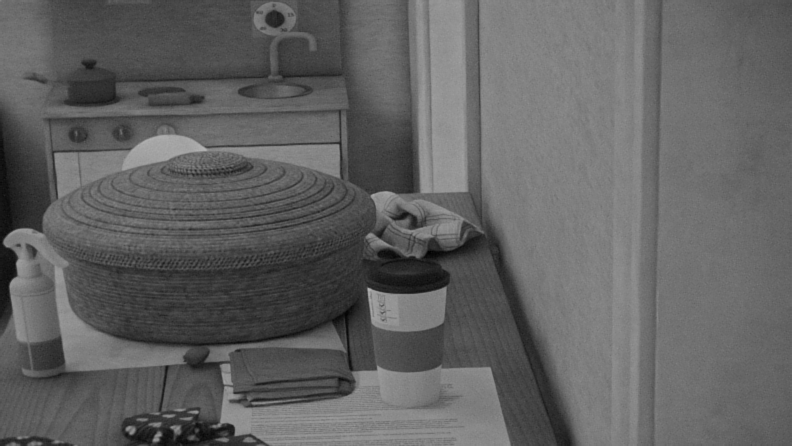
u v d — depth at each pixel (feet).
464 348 7.297
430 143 12.979
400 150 15.548
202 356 7.134
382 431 6.535
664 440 4.903
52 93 14.766
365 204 7.638
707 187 4.668
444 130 12.930
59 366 7.110
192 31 14.990
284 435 6.520
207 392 6.920
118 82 15.096
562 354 6.685
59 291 8.062
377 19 15.163
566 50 6.211
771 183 4.671
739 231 4.711
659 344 4.809
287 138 14.325
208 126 14.269
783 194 4.682
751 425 4.897
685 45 4.542
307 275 7.374
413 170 15.494
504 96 8.197
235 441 6.440
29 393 6.949
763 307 4.784
